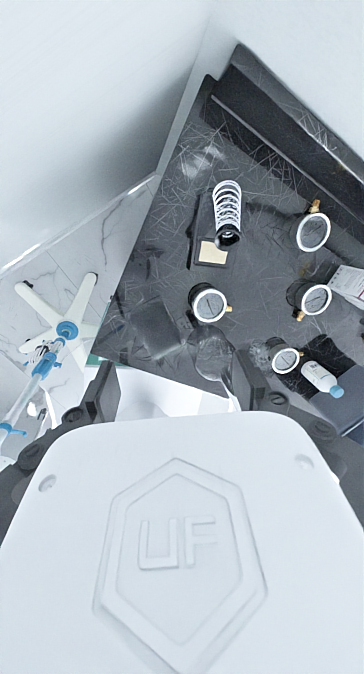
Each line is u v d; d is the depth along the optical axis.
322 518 0.061
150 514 0.064
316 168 0.394
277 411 0.110
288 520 0.061
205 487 0.069
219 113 0.370
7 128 0.236
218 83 0.328
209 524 0.061
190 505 0.066
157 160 0.871
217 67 0.335
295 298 0.525
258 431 0.085
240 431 0.085
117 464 0.077
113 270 1.281
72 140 0.340
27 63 0.183
